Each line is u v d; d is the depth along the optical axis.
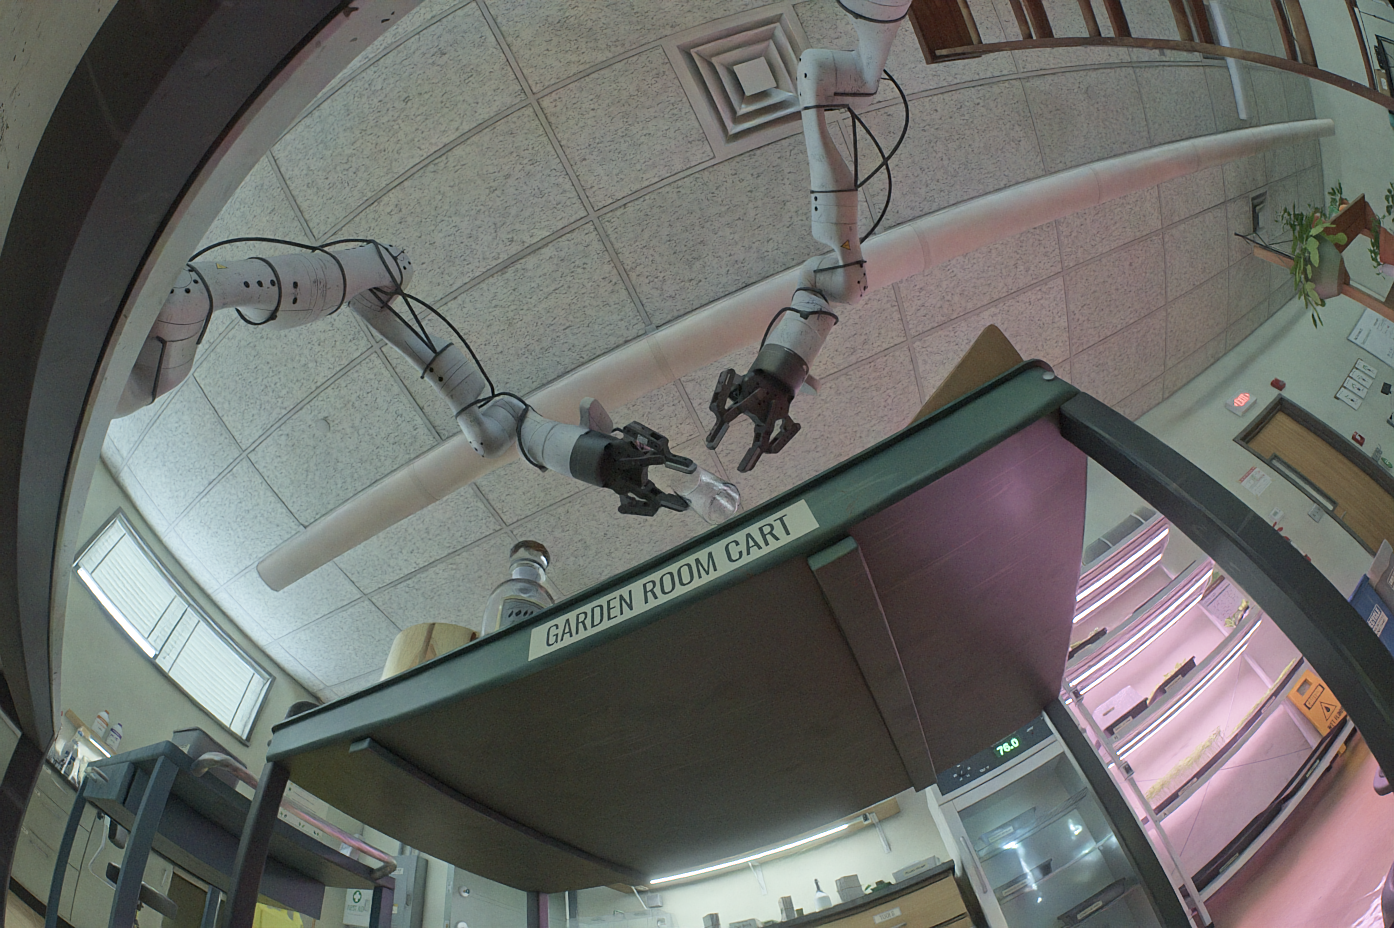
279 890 0.521
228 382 2.067
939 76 1.857
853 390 2.662
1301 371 2.258
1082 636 2.237
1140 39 0.463
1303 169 1.969
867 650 0.323
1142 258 2.443
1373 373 1.537
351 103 1.579
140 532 2.251
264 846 0.276
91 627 1.561
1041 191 1.821
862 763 0.445
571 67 1.710
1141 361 2.858
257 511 2.469
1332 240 0.601
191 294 0.288
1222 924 0.471
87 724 1.224
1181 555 2.172
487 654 0.332
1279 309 2.827
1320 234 0.615
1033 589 0.348
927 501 0.280
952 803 1.501
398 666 0.413
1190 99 1.807
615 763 0.374
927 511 0.284
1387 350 1.432
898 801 2.081
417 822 0.418
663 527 2.922
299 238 1.828
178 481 2.256
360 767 0.354
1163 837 0.942
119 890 0.162
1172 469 0.186
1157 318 2.692
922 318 2.505
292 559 2.212
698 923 1.913
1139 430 0.214
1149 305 2.631
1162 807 1.069
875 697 0.357
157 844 0.434
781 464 2.826
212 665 2.529
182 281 0.280
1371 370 1.568
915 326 2.523
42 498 0.056
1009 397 0.283
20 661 0.063
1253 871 0.622
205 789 0.416
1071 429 0.258
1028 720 0.492
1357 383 1.675
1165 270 2.499
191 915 1.124
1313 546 1.490
